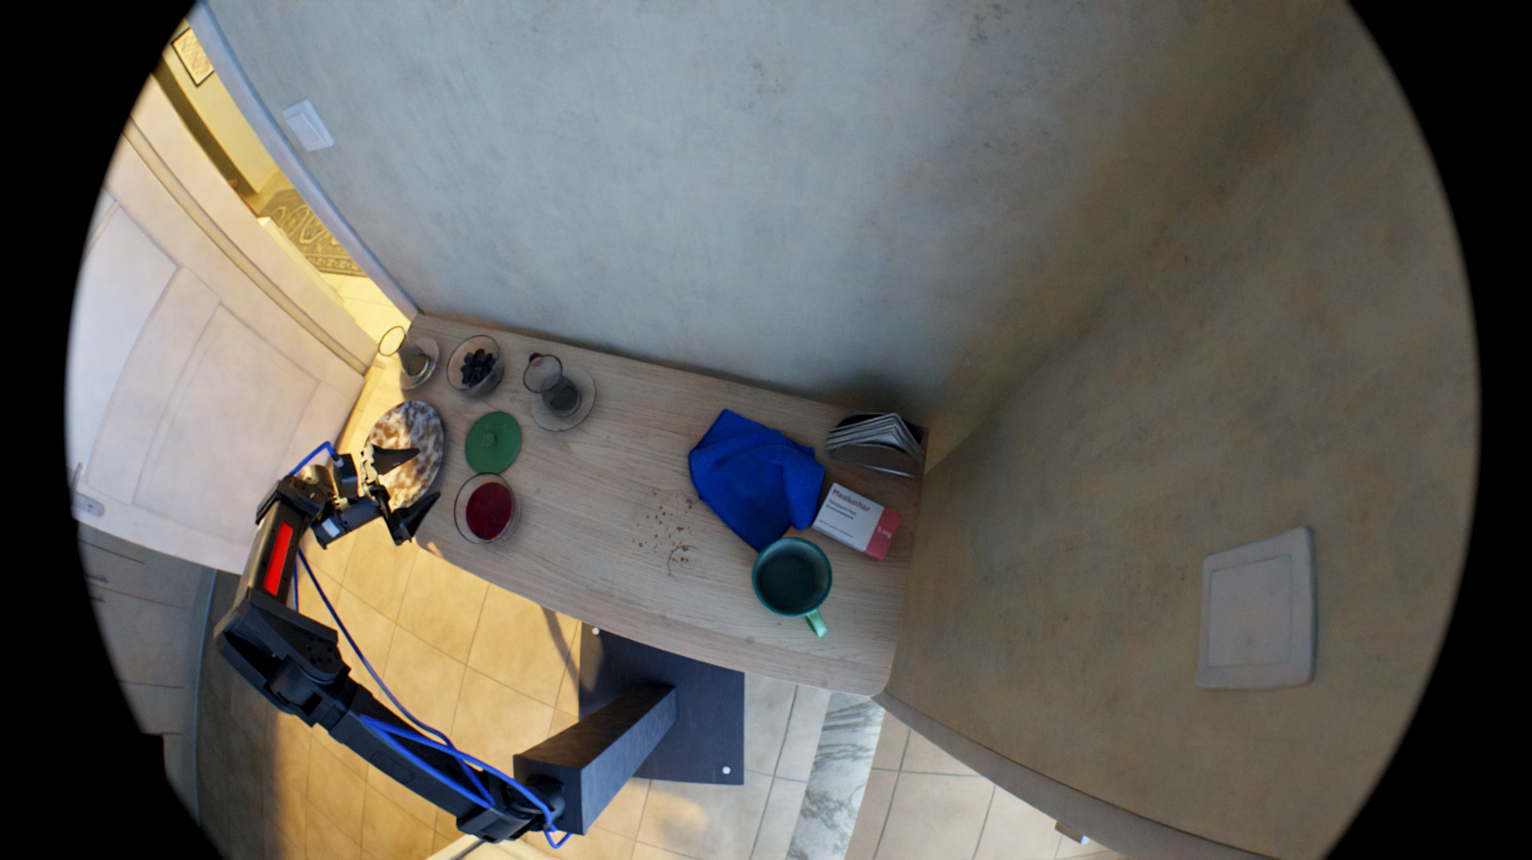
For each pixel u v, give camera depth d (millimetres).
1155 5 144
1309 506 129
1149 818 150
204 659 863
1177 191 250
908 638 732
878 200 368
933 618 651
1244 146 180
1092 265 351
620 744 618
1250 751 110
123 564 499
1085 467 371
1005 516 516
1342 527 104
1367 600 78
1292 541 132
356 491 436
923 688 593
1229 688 141
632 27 257
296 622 247
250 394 929
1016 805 989
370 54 259
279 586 265
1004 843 933
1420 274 60
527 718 1073
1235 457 193
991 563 518
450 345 721
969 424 683
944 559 682
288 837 634
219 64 187
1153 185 256
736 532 612
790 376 689
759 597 478
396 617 1148
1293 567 126
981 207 342
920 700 586
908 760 1074
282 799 714
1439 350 52
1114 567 292
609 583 576
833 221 403
